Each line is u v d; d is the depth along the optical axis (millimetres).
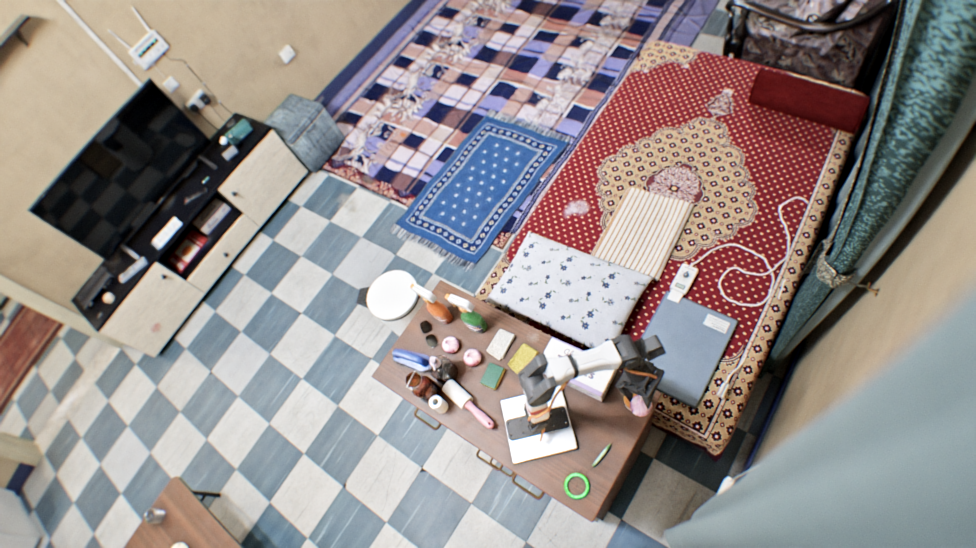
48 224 2583
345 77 3921
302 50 3518
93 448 2913
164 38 2716
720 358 1894
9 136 2243
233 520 2490
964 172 909
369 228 3188
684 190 2289
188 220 2890
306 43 3519
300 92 3656
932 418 234
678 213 2210
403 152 3430
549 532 2138
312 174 3555
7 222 2388
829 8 2361
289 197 3502
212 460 2681
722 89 2515
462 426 1684
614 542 2059
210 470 2655
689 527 777
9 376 3418
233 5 2968
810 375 1668
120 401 3031
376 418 2575
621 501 2128
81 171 2468
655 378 1380
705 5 3437
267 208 3331
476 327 1776
